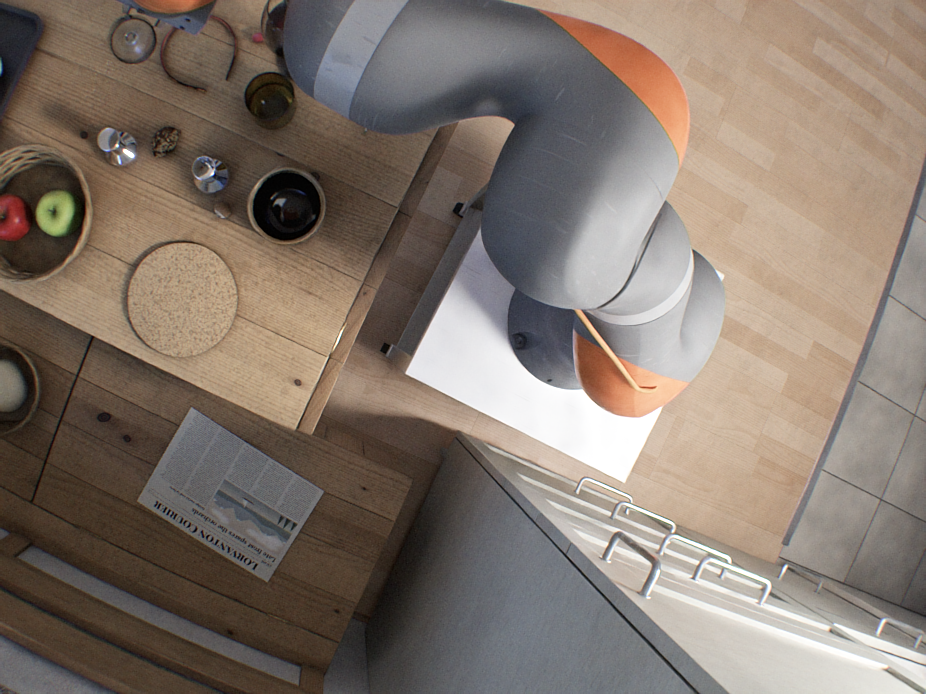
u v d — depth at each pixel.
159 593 1.446
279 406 1.181
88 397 1.405
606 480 2.071
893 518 2.258
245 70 1.145
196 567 1.457
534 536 1.053
